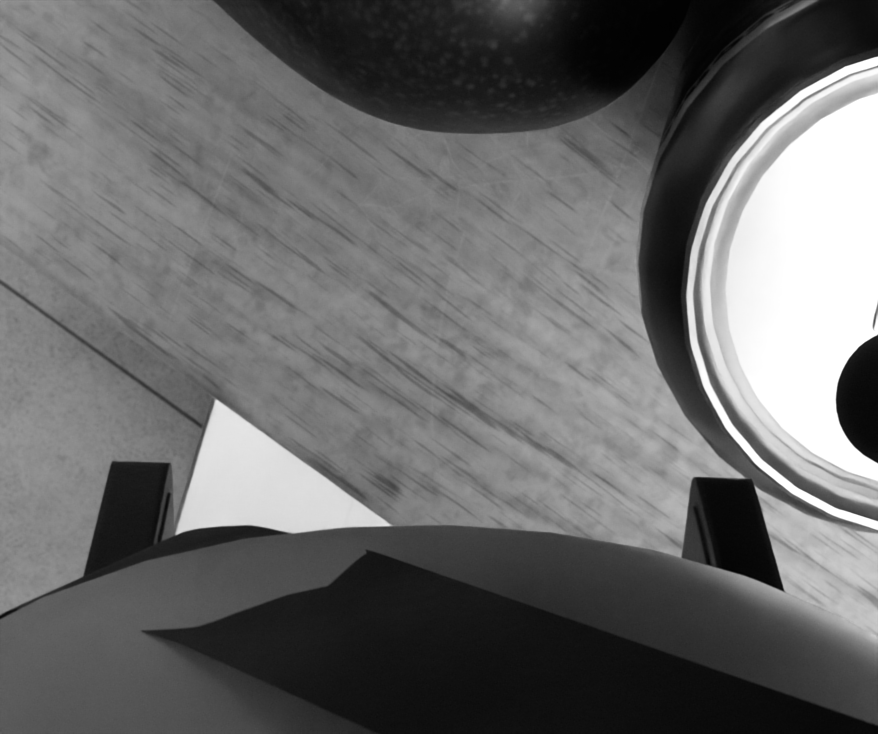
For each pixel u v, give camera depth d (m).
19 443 1.407
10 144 0.342
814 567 0.340
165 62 0.334
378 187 0.334
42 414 1.398
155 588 0.098
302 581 0.096
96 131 0.339
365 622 0.090
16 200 0.345
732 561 0.124
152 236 0.343
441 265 0.336
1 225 0.347
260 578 0.097
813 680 0.094
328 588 0.095
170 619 0.094
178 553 0.104
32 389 1.394
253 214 0.339
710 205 0.203
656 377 0.335
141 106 0.337
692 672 0.081
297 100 0.332
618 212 0.328
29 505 1.420
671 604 0.097
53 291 1.370
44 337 1.381
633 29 0.262
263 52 0.331
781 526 0.339
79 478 1.407
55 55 0.336
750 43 0.212
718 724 0.077
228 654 0.089
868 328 0.208
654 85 0.322
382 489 0.349
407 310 0.339
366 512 0.560
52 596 0.103
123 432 1.392
